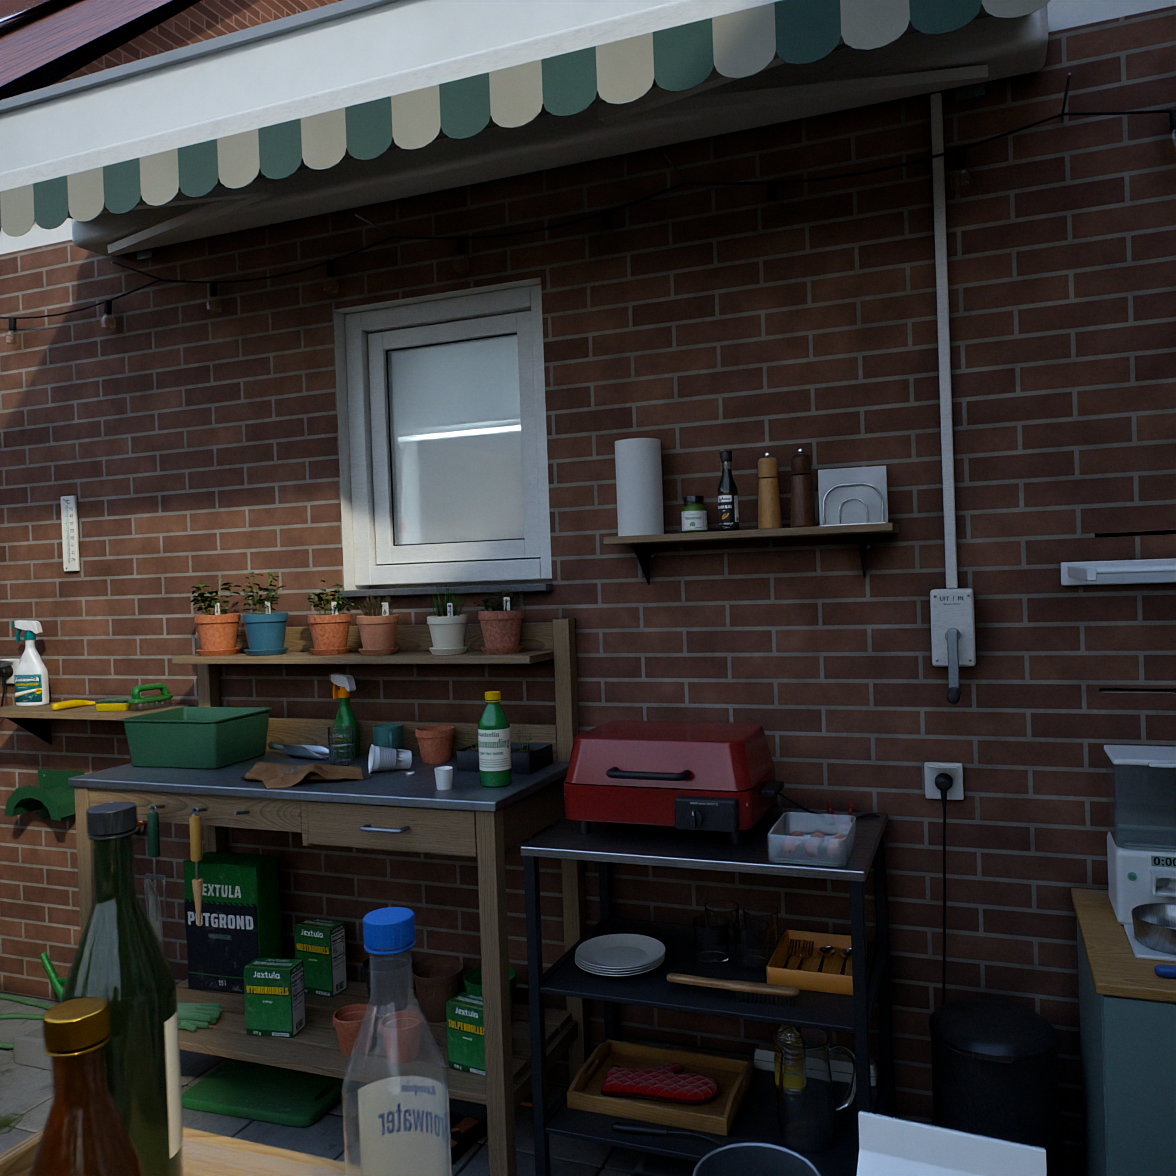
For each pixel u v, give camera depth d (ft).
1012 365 7.131
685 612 8.062
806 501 7.340
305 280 9.336
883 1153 1.286
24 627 10.356
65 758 10.602
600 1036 8.422
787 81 7.179
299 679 9.469
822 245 7.597
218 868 9.009
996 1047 6.485
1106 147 6.880
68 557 10.462
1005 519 7.171
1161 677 6.834
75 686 10.525
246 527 9.655
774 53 5.589
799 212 7.654
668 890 8.170
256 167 6.908
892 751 7.496
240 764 8.709
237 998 8.867
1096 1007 5.817
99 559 10.359
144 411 10.090
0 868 10.999
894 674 7.478
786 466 7.736
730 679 7.939
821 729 7.686
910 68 6.886
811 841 6.477
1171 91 6.730
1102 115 6.884
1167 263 6.763
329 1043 7.936
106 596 10.336
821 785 7.696
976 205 7.193
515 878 8.680
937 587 7.352
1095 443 6.948
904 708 7.457
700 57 5.744
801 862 6.341
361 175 8.509
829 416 7.608
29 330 10.647
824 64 7.081
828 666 7.655
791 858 6.435
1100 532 6.950
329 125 6.680
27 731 10.798
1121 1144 5.458
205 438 9.813
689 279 7.984
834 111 7.460
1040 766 7.125
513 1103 7.080
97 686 10.411
